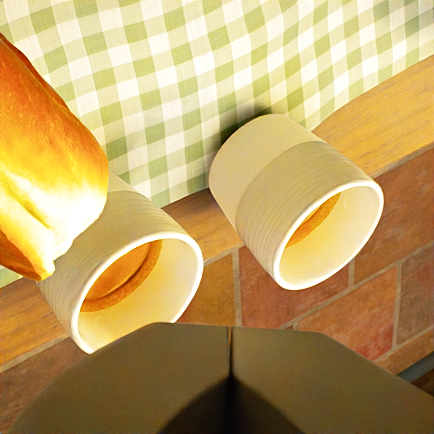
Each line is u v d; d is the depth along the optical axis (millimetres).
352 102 615
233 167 555
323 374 166
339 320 2370
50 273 344
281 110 584
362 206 571
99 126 521
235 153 556
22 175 301
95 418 144
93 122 517
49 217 309
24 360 1900
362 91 610
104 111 518
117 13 493
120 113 524
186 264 513
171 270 521
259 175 543
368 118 629
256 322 2211
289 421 149
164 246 520
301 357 173
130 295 528
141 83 522
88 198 318
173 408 149
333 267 577
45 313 564
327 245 581
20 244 305
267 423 155
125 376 159
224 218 604
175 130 549
